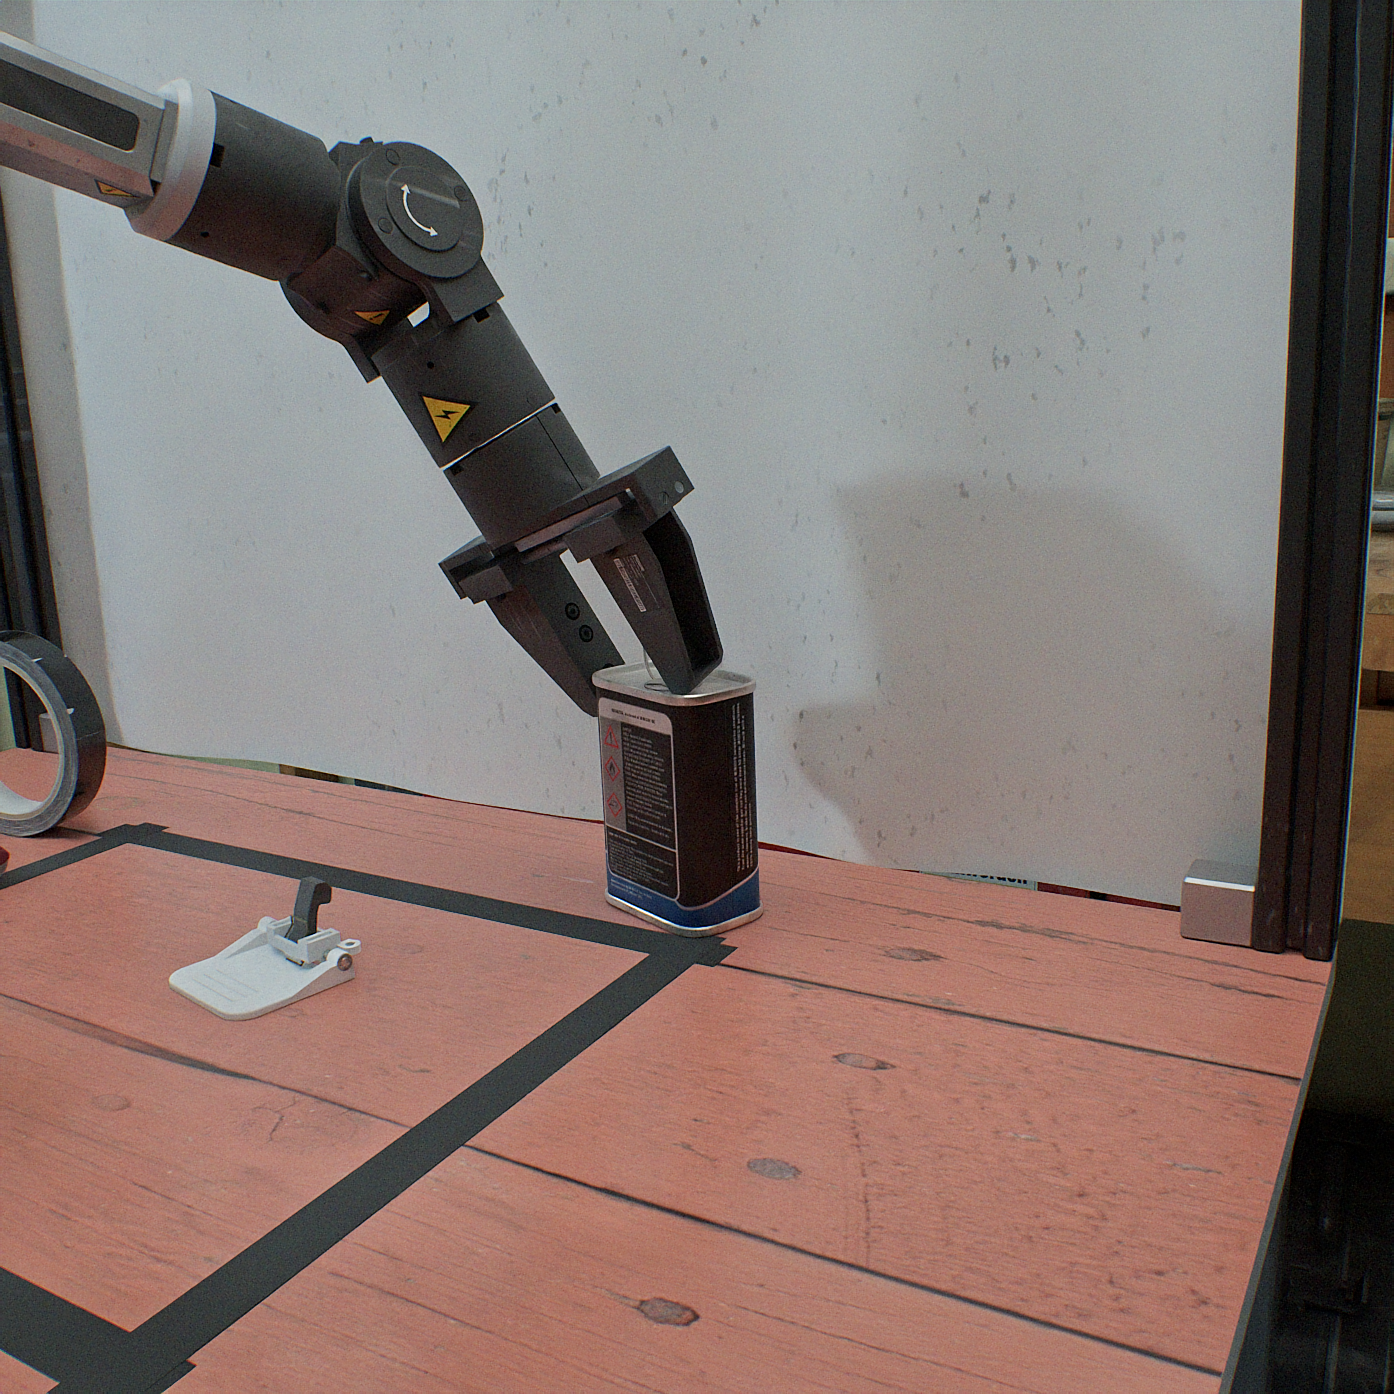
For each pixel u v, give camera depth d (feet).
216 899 2.151
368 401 2.541
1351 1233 3.752
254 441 2.726
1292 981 1.721
